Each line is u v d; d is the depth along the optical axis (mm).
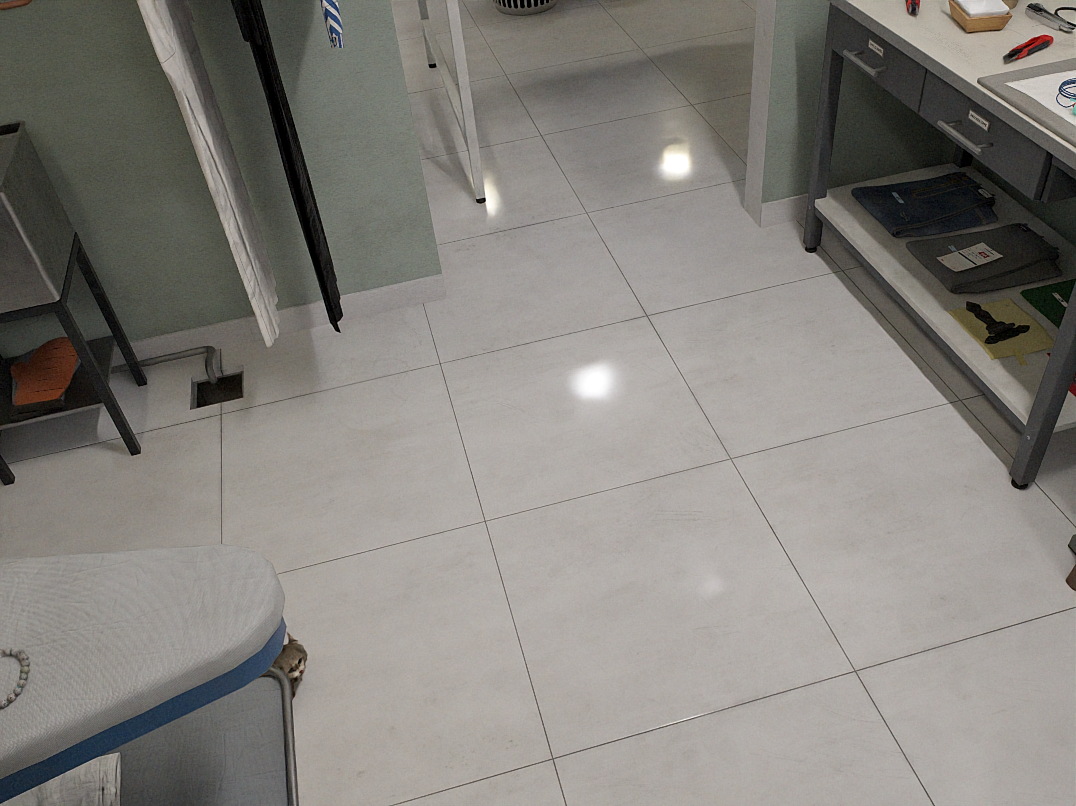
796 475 2253
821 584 2018
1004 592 1963
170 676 912
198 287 2695
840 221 2697
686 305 2784
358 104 2476
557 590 2068
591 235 3109
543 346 2701
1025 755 1707
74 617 969
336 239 2708
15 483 2475
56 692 904
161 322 2737
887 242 2599
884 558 2053
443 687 1916
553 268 2987
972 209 2639
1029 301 2350
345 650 2002
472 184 3431
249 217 2312
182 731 1274
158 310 2710
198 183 2503
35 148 2344
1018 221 2618
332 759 1821
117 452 2529
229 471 2437
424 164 3577
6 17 2147
